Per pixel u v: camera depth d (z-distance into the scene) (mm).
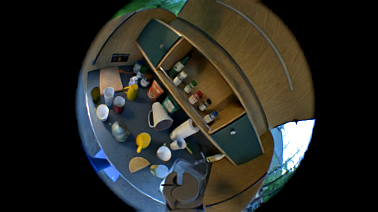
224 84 514
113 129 202
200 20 356
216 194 292
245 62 392
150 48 368
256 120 506
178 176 452
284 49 120
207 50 469
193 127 484
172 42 324
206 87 560
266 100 410
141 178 204
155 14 255
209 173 565
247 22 193
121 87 392
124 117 348
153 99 610
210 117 450
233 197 183
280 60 189
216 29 359
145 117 489
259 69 354
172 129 628
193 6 267
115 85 346
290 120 265
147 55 390
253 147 366
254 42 269
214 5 201
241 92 491
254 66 367
